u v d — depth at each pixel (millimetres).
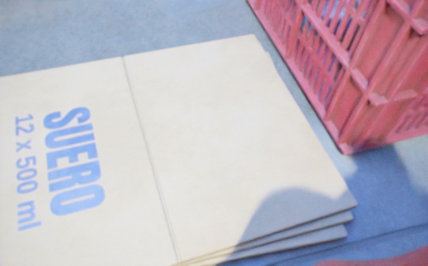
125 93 417
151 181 351
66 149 366
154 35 532
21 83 416
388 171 415
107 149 369
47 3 561
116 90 418
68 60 489
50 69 432
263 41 540
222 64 456
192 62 455
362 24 341
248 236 324
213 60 460
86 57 495
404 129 432
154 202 338
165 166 362
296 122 407
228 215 335
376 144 412
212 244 317
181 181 353
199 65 452
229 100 420
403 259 193
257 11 551
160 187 349
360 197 392
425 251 183
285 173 366
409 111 386
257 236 325
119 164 360
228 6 587
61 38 515
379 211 384
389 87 332
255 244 329
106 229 319
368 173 411
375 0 319
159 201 339
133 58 452
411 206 390
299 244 339
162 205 337
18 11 545
